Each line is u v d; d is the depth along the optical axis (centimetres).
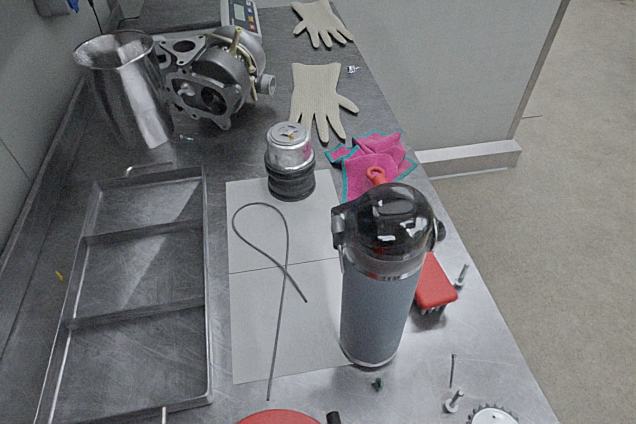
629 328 148.9
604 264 168.4
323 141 82.5
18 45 76.4
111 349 53.7
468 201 195.1
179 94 83.5
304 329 55.3
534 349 144.4
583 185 200.8
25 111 75.7
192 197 73.0
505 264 169.7
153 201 72.6
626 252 172.3
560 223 184.3
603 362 140.6
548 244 176.3
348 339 48.4
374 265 35.7
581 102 251.1
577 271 166.4
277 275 61.4
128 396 49.6
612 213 187.7
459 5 149.3
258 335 54.9
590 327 149.5
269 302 58.3
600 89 260.8
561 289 160.8
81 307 58.2
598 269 166.8
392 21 149.5
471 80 174.0
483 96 181.2
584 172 207.3
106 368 52.0
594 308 154.8
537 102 252.2
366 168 73.0
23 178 72.3
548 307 155.5
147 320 56.5
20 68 76.0
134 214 70.5
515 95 183.8
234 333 55.2
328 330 55.1
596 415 129.1
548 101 252.7
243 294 59.3
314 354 52.9
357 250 36.0
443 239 65.3
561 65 283.3
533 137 228.1
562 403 131.8
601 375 137.6
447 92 176.4
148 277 61.5
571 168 209.6
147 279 61.2
